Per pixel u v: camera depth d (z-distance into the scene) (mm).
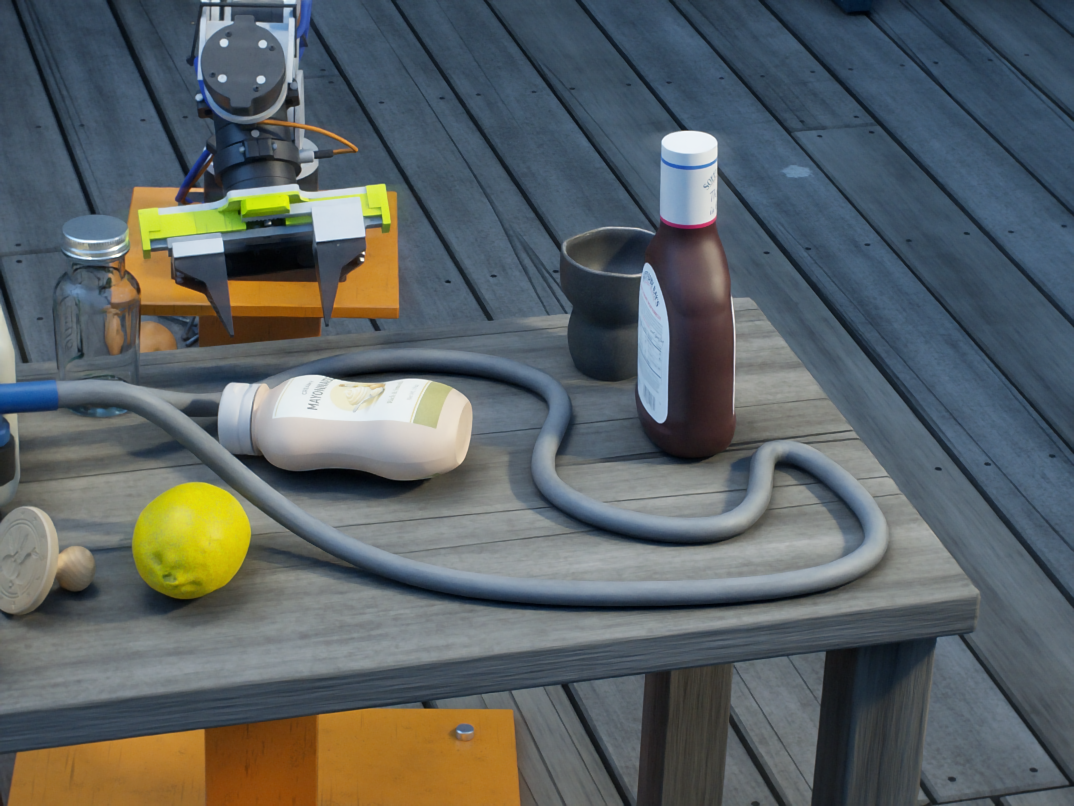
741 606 2095
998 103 4580
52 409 2077
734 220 4167
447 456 2188
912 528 2199
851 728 2175
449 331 2447
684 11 4877
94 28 4697
